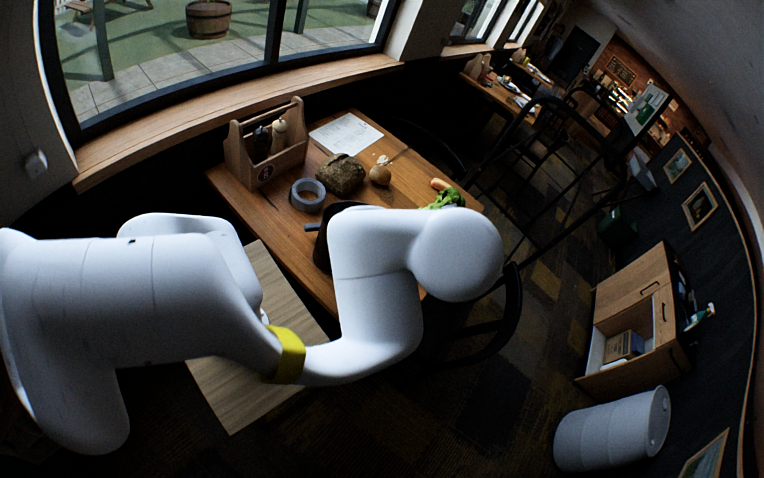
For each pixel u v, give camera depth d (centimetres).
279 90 98.9
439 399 128.1
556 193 298.0
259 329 15.1
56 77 40.3
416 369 136.1
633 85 731.4
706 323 85.0
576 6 615.9
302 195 92.4
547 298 192.1
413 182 112.4
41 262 9.1
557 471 105.4
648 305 133.9
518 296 91.7
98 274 10.9
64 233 56.8
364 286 21.5
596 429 95.0
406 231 21.3
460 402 129.1
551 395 141.0
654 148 626.3
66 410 7.0
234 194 84.7
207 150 90.5
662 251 141.4
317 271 77.4
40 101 33.4
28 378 5.8
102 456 59.1
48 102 36.1
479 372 142.7
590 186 353.1
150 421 83.3
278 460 92.2
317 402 113.8
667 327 98.2
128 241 13.6
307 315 66.3
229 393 49.8
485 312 169.8
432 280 20.0
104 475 51.6
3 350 7.2
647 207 248.0
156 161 75.2
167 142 71.2
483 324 98.6
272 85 99.8
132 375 92.5
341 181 92.6
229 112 83.8
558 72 778.8
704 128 529.0
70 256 10.5
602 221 282.1
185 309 12.9
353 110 133.5
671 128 679.7
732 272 74.0
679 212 180.8
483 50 258.3
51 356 7.8
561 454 105.9
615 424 85.1
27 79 26.9
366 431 110.4
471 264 19.1
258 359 15.0
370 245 21.8
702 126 544.7
